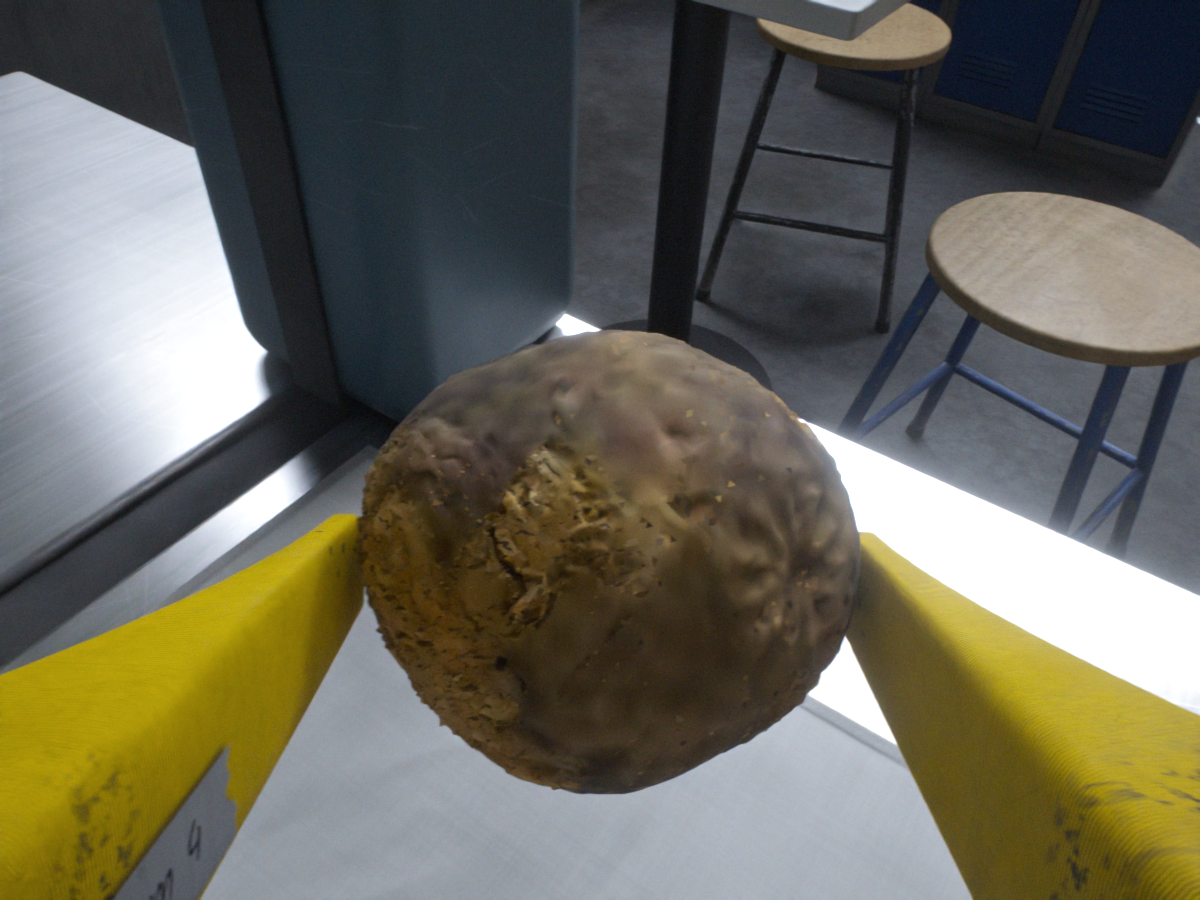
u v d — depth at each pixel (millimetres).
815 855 189
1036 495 1410
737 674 91
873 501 264
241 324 311
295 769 197
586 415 93
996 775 71
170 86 1783
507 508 91
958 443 1487
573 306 1715
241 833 187
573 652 88
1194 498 1420
